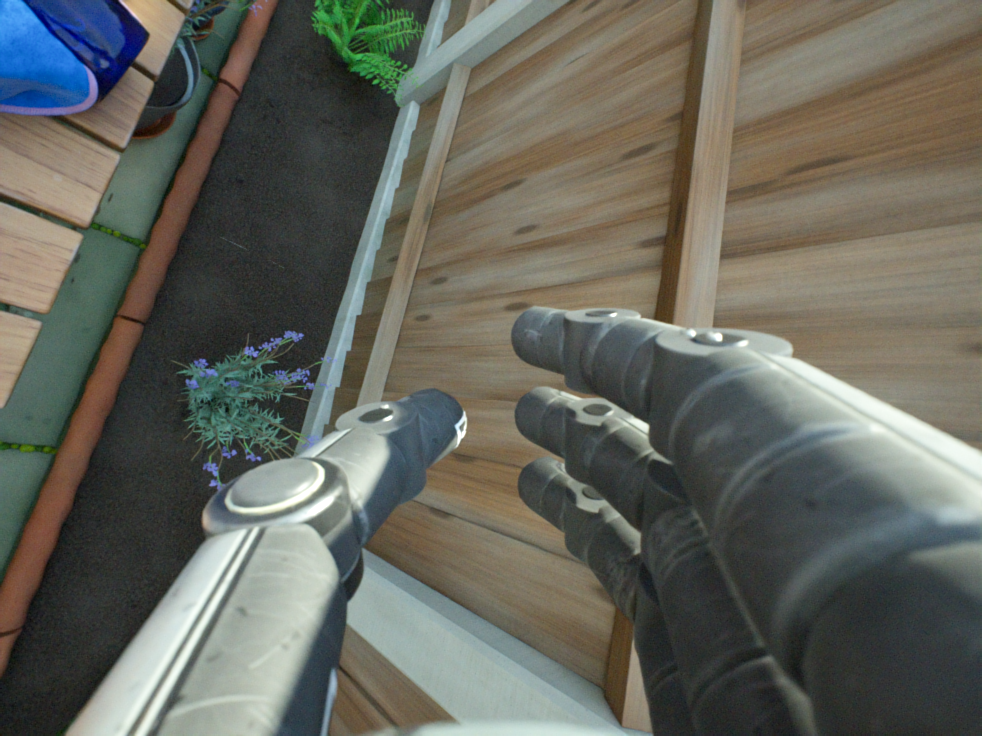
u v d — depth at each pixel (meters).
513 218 0.802
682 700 0.075
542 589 0.538
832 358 0.410
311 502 0.082
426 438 0.130
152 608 0.850
